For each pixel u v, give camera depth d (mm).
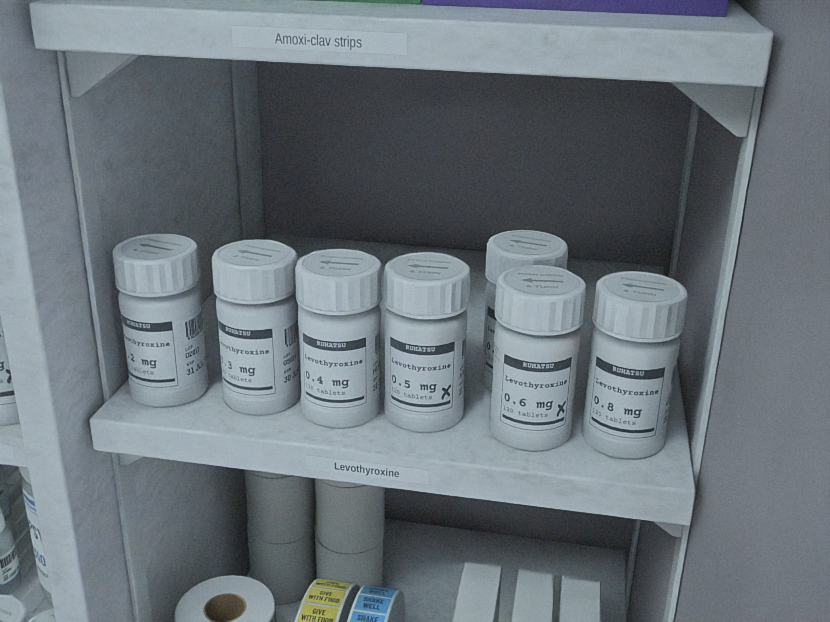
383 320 571
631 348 413
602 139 637
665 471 428
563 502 428
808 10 301
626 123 630
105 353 474
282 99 668
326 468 445
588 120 634
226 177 623
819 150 270
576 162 647
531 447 439
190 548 621
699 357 472
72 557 473
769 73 357
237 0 399
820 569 230
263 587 580
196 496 623
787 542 264
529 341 418
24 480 604
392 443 445
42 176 411
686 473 426
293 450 445
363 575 679
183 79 543
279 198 700
